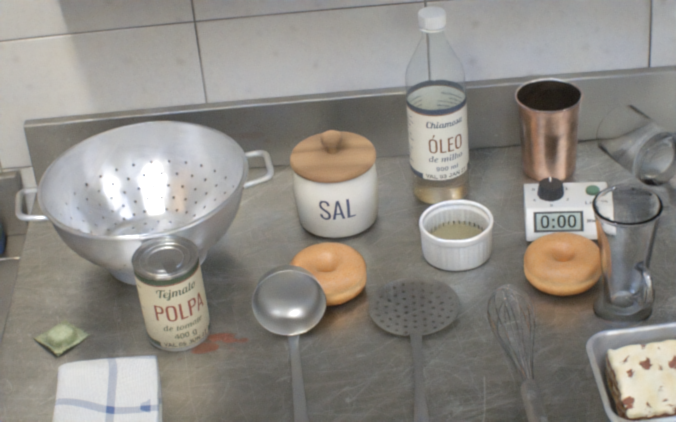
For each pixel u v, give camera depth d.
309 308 1.701
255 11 1.881
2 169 2.005
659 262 1.746
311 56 1.922
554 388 1.576
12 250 2.012
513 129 1.970
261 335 1.692
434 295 1.719
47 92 1.937
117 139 1.877
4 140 1.976
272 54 1.918
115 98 1.946
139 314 1.742
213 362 1.658
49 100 1.944
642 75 1.929
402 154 1.987
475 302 1.712
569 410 1.544
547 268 1.690
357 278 1.716
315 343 1.673
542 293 1.715
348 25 1.898
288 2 1.875
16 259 1.994
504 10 1.892
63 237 1.730
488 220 1.780
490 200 1.883
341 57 1.924
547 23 1.905
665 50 1.933
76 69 1.919
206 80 1.936
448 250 1.747
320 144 1.841
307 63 1.927
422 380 1.594
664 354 1.544
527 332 1.658
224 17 1.884
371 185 1.820
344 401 1.586
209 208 1.857
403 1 1.881
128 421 1.572
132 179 1.893
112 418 1.574
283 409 1.583
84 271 1.823
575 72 1.949
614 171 1.917
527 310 1.691
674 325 1.571
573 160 1.904
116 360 1.622
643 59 1.940
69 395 1.573
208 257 1.828
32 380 1.653
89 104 1.950
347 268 1.719
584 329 1.654
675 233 1.792
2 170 2.006
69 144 1.958
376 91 1.938
